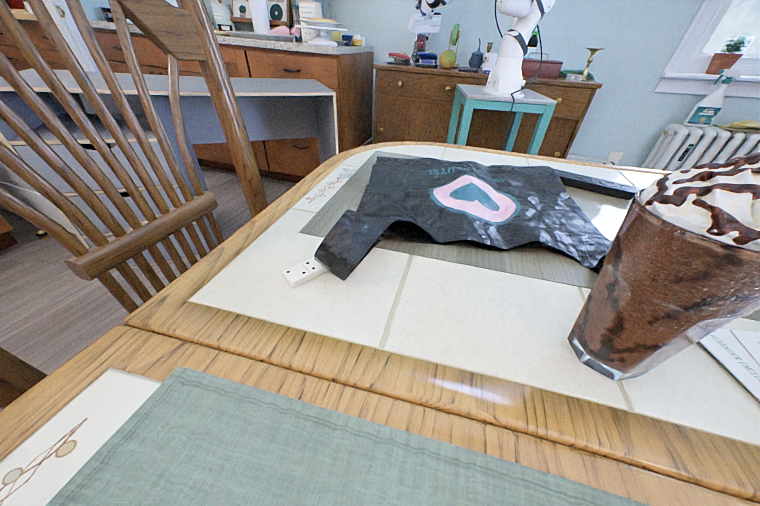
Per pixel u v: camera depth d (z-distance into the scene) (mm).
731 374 256
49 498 166
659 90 1785
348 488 174
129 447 185
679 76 1698
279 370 232
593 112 1938
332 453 188
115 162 361
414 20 1655
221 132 1587
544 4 1200
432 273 339
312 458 185
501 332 276
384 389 226
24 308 1192
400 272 337
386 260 353
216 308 280
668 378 248
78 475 174
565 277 346
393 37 1998
